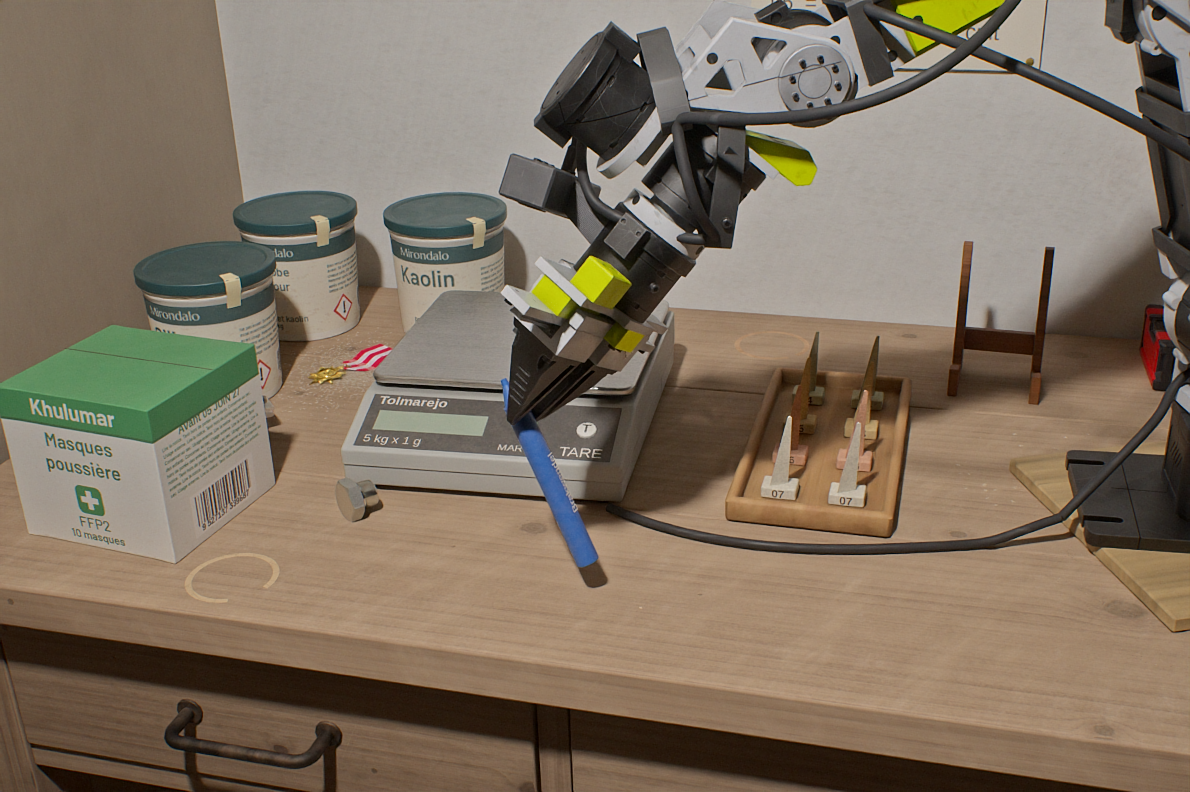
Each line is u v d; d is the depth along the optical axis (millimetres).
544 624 857
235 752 913
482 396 1043
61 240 1170
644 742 864
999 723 755
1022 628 838
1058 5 1165
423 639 845
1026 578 891
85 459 926
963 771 808
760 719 795
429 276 1261
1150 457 997
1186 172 811
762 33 748
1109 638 826
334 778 952
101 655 963
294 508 1006
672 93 754
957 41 717
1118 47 1167
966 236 1270
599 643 836
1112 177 1213
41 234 1143
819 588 886
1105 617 847
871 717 773
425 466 1006
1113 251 1240
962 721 759
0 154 1086
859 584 889
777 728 794
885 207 1279
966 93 1216
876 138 1254
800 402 1023
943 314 1307
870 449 1057
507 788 912
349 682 910
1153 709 762
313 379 1228
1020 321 1290
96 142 1205
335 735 931
